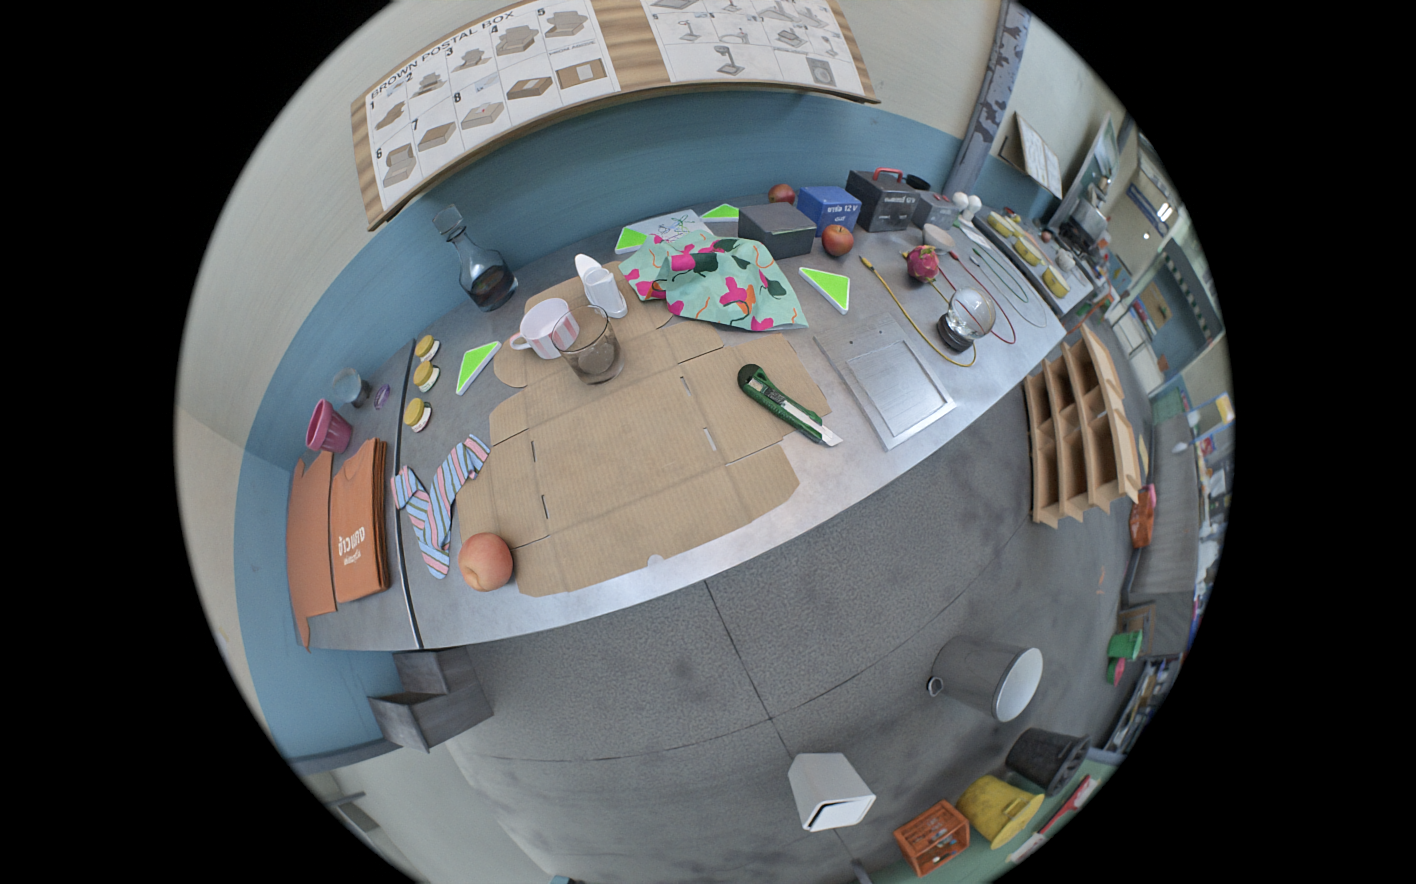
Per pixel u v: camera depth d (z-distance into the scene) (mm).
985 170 606
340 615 262
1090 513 877
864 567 1017
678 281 425
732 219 583
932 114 405
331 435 369
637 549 343
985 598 877
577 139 385
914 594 948
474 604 314
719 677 894
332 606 261
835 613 960
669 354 445
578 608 319
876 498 1116
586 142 400
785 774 678
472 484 381
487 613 311
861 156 589
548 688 864
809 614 968
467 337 507
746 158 556
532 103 208
